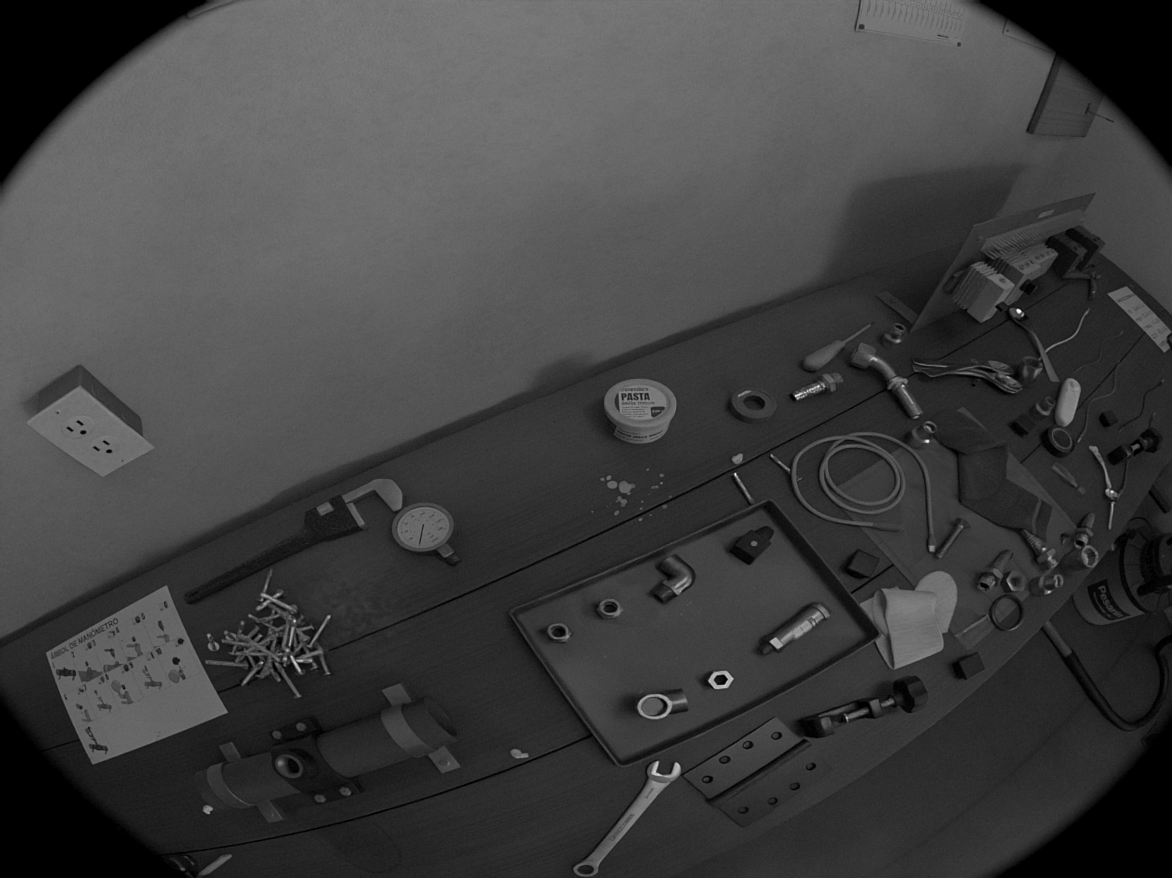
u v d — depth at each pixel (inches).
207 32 7.25
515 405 29.91
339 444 25.12
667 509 25.35
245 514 25.56
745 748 19.11
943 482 25.64
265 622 21.68
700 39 14.15
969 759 42.68
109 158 8.82
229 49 8.13
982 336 31.50
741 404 27.70
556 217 19.76
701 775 18.50
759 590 23.04
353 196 14.76
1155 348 32.04
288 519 25.10
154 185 10.49
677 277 26.78
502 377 27.19
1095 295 35.20
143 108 8.21
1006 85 21.70
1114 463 25.61
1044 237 27.11
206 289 14.59
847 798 42.05
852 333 31.25
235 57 8.47
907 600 21.74
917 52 17.40
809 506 25.03
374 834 16.77
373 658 21.53
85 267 11.05
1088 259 30.30
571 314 25.52
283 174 12.74
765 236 26.95
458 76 12.49
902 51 17.14
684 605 22.78
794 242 28.65
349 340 20.08
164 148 9.71
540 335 25.79
